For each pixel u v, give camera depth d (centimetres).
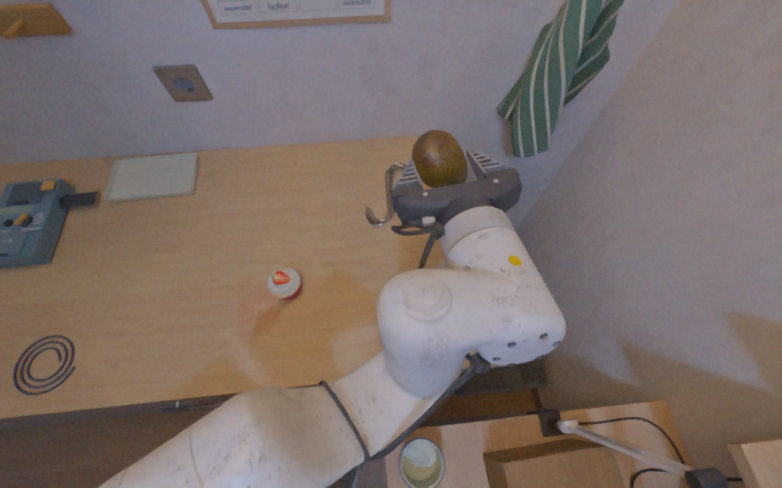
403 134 91.0
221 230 78.2
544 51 66.0
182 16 59.7
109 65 66.2
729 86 58.6
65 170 85.1
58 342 66.4
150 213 80.0
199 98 73.6
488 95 82.2
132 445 136.2
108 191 81.0
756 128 55.1
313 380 64.3
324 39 65.9
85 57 64.3
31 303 70.2
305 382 64.2
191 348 66.6
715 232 63.1
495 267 28.3
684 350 71.7
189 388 63.5
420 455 71.6
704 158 64.0
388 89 77.7
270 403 24.1
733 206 59.6
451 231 33.1
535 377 136.0
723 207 61.3
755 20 53.9
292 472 21.2
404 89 78.1
